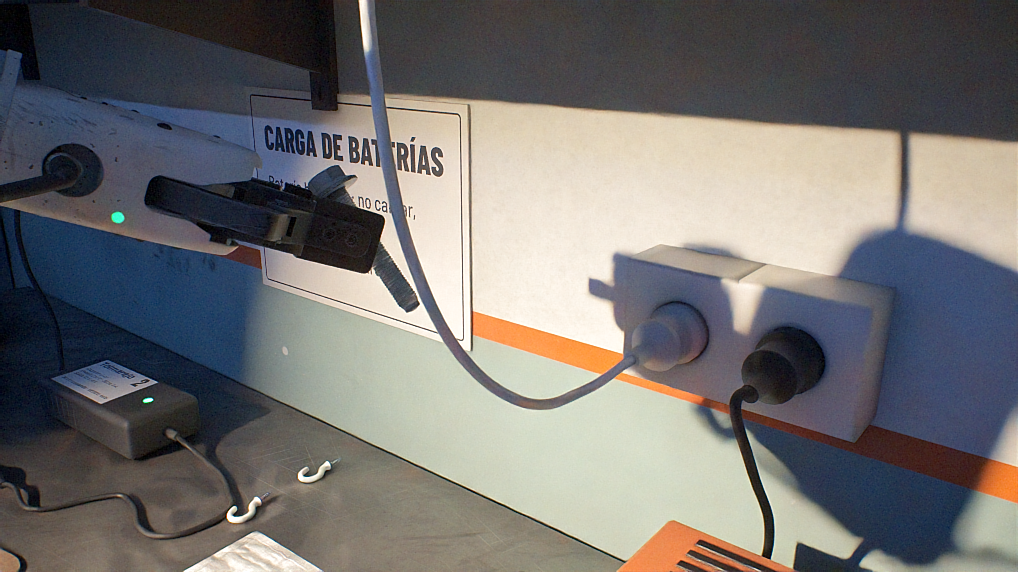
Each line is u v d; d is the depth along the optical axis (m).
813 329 0.453
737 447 0.555
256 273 0.882
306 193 0.429
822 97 0.464
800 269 0.497
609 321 0.597
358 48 0.697
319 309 0.824
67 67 1.047
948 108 0.426
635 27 0.528
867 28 0.441
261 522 0.684
